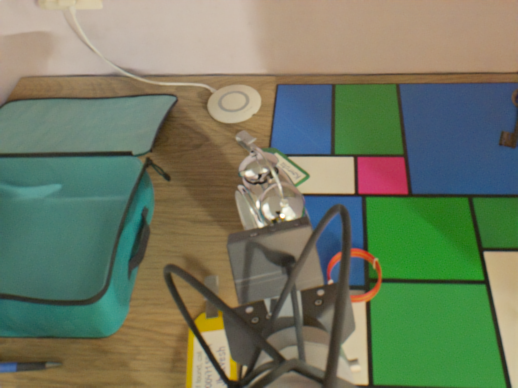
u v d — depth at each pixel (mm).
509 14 1003
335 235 807
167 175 836
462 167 887
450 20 1017
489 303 715
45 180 869
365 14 1022
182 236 823
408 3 1004
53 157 843
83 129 929
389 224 815
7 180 872
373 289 724
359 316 713
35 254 809
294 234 460
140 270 784
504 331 686
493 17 1008
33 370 686
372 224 817
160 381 668
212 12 1041
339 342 220
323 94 1038
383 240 796
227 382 404
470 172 878
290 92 1048
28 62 1134
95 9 1054
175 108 1035
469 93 1015
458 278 744
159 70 1122
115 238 727
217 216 846
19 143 891
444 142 929
